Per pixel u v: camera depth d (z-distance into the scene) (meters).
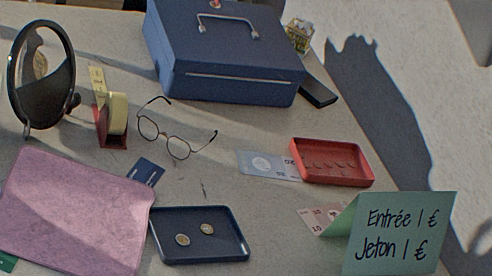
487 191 1.639
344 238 1.623
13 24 1.849
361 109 2.028
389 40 1.923
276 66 1.800
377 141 1.969
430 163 1.795
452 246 1.733
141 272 1.439
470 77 1.680
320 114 1.892
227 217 1.577
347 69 2.081
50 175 1.545
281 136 1.801
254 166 1.707
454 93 1.723
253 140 1.768
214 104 1.823
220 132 1.760
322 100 1.900
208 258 1.479
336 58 2.126
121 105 1.603
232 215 1.566
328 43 2.160
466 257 1.695
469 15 1.550
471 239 1.681
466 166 1.693
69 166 1.573
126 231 1.493
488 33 1.588
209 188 1.630
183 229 1.529
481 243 1.655
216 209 1.578
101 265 1.424
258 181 1.679
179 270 1.463
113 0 3.046
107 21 1.946
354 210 1.541
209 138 1.737
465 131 1.694
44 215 1.472
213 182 1.645
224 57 1.776
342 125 1.883
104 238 1.469
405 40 1.869
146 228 1.499
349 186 1.738
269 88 1.825
